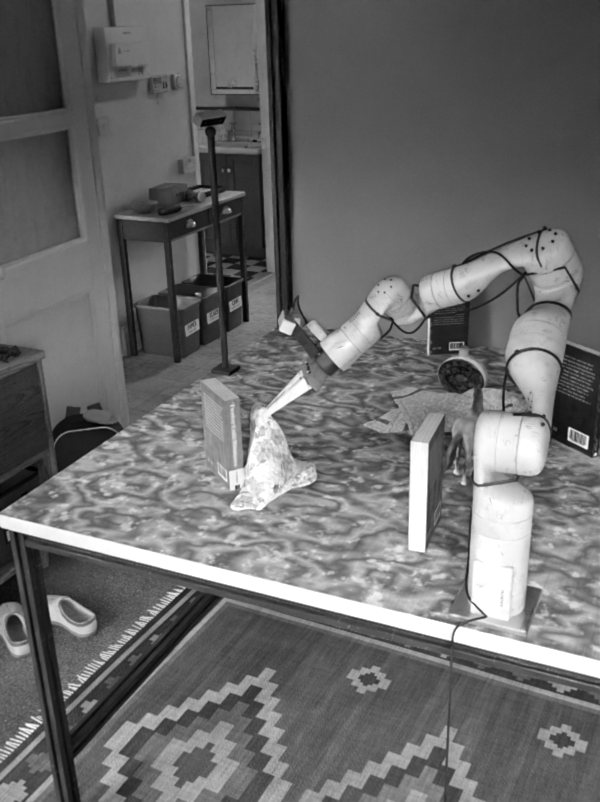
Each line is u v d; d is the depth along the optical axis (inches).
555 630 55.76
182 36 204.10
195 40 280.20
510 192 95.80
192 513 70.27
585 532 66.11
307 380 69.38
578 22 87.17
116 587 119.46
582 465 75.84
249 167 269.45
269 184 254.91
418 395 88.98
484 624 56.09
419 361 99.64
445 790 60.49
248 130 283.08
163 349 200.93
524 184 94.89
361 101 98.95
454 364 89.37
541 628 55.98
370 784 87.36
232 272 266.19
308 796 86.21
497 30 90.49
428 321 100.38
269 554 64.58
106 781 88.61
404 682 100.58
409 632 58.69
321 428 84.13
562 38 88.27
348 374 96.62
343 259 106.81
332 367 70.77
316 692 99.48
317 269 108.73
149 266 205.95
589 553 63.54
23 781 88.89
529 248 62.46
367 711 96.54
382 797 85.87
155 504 71.74
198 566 63.95
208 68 281.72
